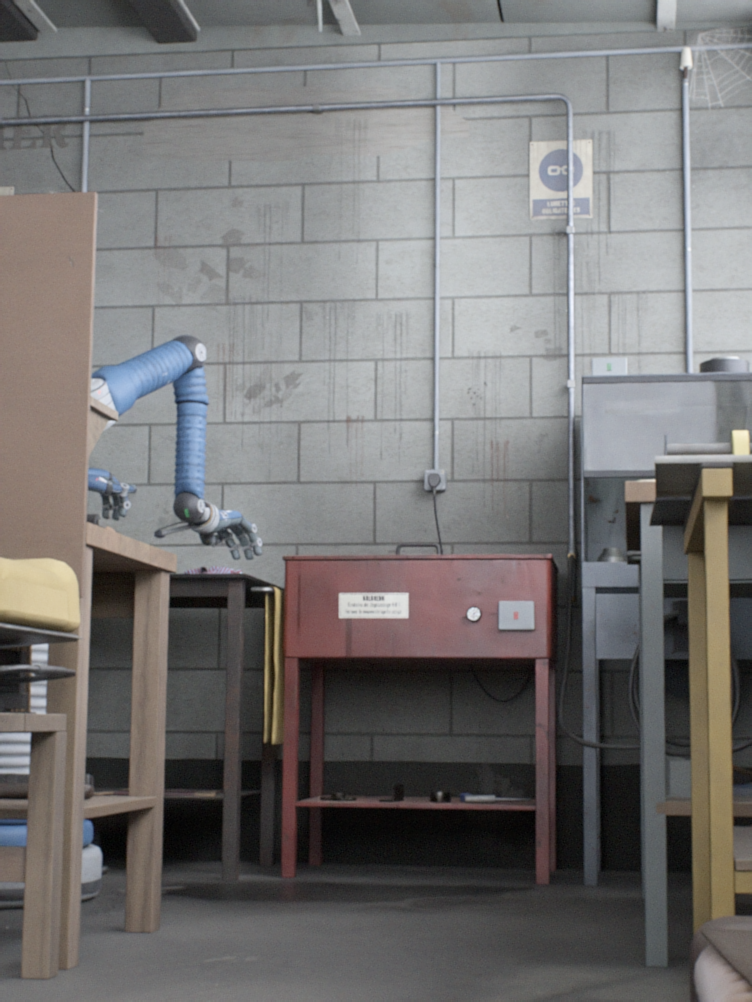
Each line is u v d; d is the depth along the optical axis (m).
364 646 4.741
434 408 5.302
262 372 5.421
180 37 5.551
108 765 5.320
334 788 5.202
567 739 5.116
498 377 5.302
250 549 4.743
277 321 5.437
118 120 5.616
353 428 5.350
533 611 4.654
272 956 3.134
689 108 5.327
